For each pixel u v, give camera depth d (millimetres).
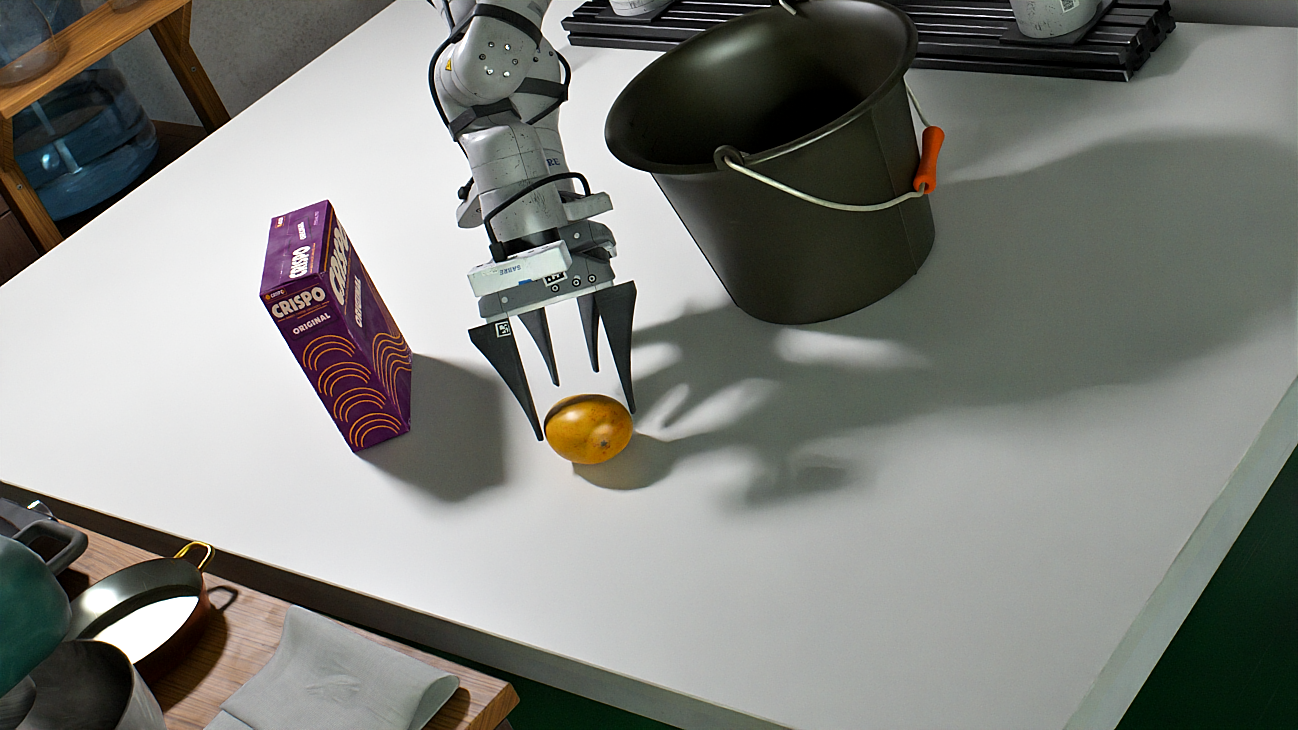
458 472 2052
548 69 2190
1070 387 1893
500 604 1854
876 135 2027
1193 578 1704
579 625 1799
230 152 2882
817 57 2221
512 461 2042
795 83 2237
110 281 2639
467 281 2378
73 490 2227
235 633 1812
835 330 2080
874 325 2069
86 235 2779
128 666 1543
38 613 1441
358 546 1992
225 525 2087
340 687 1688
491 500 1995
